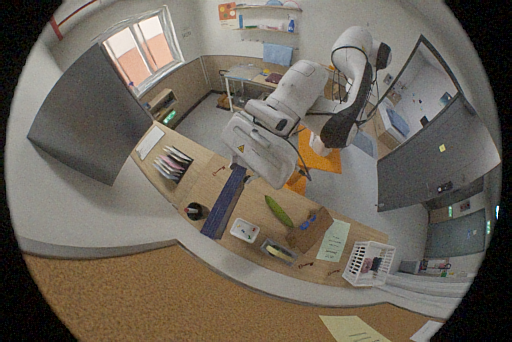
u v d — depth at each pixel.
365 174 1.554
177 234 0.304
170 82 1.386
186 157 0.696
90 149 0.119
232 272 0.263
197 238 0.374
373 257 0.334
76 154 0.079
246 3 0.618
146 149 0.752
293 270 0.378
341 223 0.453
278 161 0.242
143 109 0.245
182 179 0.655
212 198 0.524
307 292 0.246
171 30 0.815
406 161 0.876
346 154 1.719
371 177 1.524
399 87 1.453
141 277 0.073
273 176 0.248
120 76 0.129
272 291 0.223
